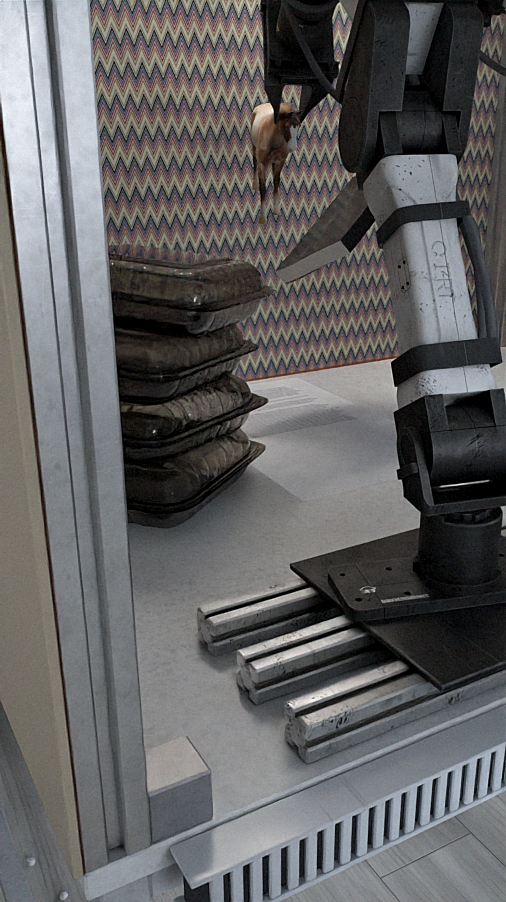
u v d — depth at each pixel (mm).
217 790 505
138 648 649
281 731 555
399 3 615
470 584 627
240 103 1227
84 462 383
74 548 384
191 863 458
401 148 640
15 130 317
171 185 1214
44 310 343
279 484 958
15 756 1601
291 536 831
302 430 1138
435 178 646
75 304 354
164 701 587
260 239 1311
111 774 446
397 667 570
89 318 354
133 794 446
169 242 1239
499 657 570
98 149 334
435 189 644
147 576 758
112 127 1148
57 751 415
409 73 672
